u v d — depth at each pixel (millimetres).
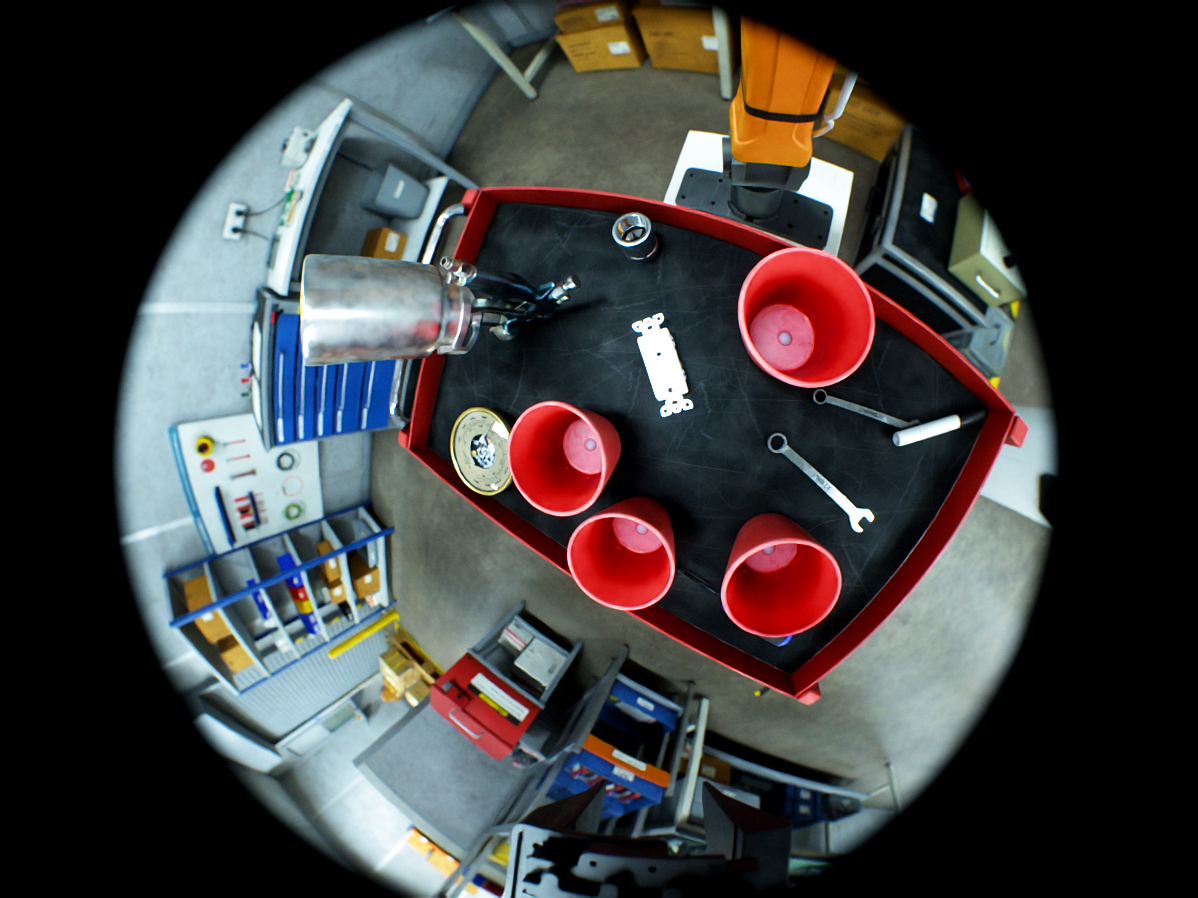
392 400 456
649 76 686
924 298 465
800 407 245
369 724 3142
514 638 1441
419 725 1116
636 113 789
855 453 227
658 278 276
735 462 285
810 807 743
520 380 373
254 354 837
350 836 1377
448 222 348
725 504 298
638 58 626
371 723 3301
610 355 317
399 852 1527
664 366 275
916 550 198
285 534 1511
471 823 735
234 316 769
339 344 168
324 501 1841
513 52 837
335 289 144
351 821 1606
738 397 271
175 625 516
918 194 310
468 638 2069
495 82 961
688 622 346
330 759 2315
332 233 1017
